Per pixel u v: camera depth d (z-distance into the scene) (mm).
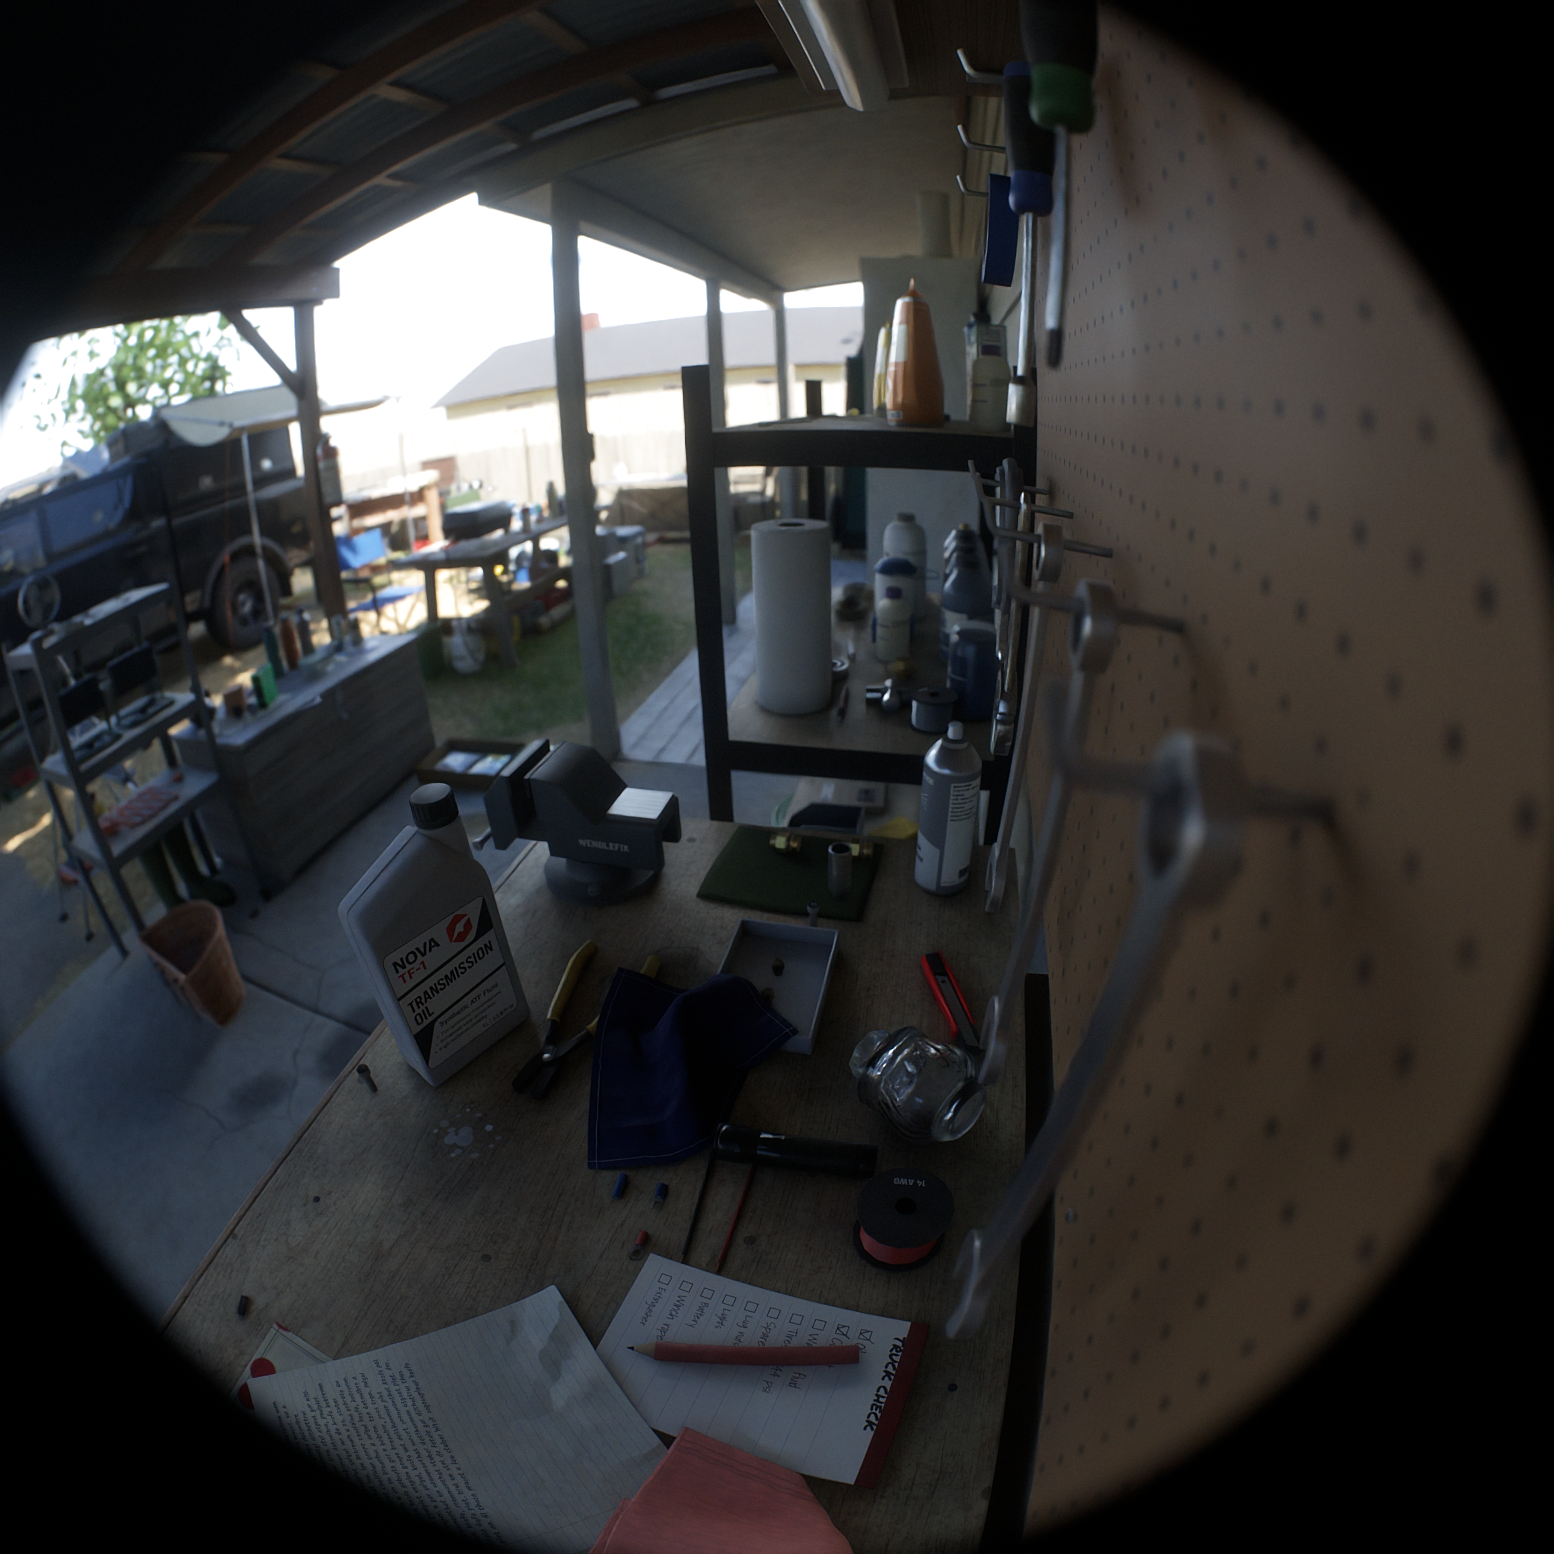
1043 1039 745
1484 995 64
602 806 874
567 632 4898
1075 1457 151
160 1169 1210
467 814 2853
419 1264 441
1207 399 202
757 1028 662
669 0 1278
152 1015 1705
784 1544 237
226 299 2008
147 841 1790
